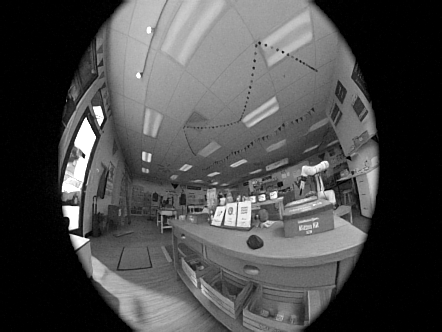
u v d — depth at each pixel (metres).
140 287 0.447
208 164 5.289
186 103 1.928
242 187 10.582
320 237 0.171
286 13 0.425
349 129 0.865
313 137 3.296
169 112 2.046
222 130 2.907
